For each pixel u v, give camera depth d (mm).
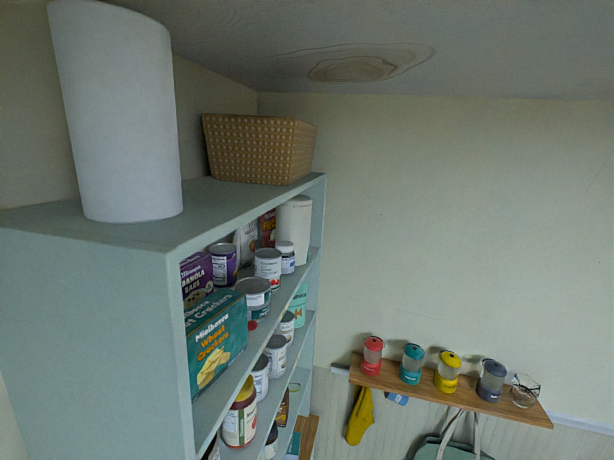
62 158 448
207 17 441
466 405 1073
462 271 1104
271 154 679
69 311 320
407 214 1093
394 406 1350
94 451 388
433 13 382
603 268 991
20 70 384
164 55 335
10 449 427
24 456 447
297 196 972
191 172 765
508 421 1235
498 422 1248
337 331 1308
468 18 390
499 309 1112
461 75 683
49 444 410
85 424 375
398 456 1427
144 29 307
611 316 1027
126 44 298
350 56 590
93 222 342
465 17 388
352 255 1190
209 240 343
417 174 1045
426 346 1227
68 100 309
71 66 294
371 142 1051
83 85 298
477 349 1177
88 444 387
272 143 669
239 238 878
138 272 281
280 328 982
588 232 971
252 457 658
